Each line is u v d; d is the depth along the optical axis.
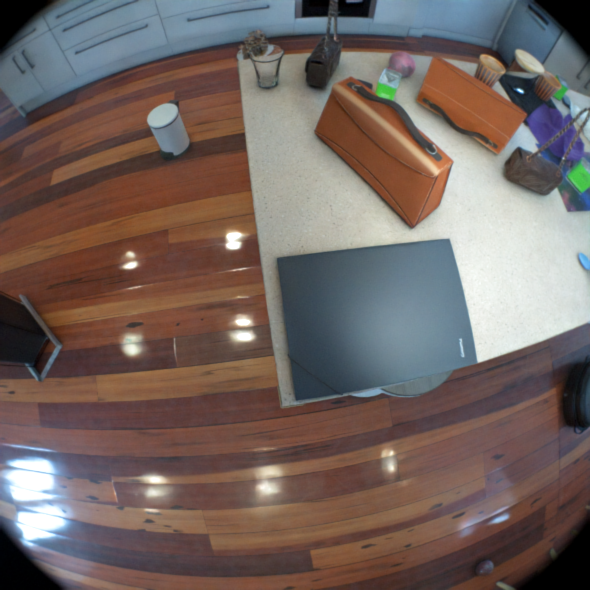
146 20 1.570
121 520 1.197
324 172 0.636
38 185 1.702
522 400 1.350
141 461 1.292
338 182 0.630
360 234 0.601
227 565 1.154
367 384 0.519
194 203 1.626
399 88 0.712
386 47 2.011
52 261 1.553
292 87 0.705
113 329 1.456
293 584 1.125
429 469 1.282
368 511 1.236
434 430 1.332
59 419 1.326
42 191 1.686
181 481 1.273
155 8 1.495
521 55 0.631
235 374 1.408
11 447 1.256
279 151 0.650
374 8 1.750
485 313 0.561
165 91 1.873
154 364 1.415
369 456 1.309
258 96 0.697
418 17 1.878
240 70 0.727
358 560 1.161
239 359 1.425
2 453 1.238
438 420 1.344
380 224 0.606
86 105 1.887
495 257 0.591
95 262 1.547
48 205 1.654
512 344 0.544
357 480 1.280
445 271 0.569
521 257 0.591
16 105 1.758
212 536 1.199
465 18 1.849
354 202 0.618
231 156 1.701
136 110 1.833
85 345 1.433
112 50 1.717
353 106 0.507
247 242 1.567
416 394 0.810
